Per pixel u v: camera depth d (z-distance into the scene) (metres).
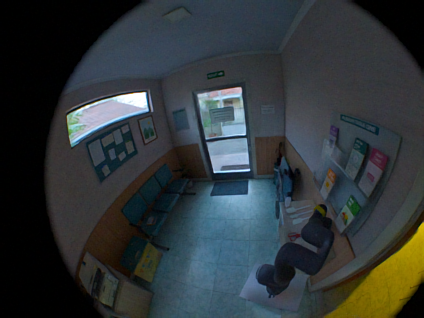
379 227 0.328
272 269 0.454
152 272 1.077
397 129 0.216
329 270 0.680
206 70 1.763
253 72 1.792
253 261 1.403
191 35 0.713
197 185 2.998
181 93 1.998
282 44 1.181
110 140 0.971
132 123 1.362
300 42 0.738
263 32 0.869
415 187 0.144
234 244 1.647
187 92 1.996
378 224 0.339
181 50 1.008
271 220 1.962
